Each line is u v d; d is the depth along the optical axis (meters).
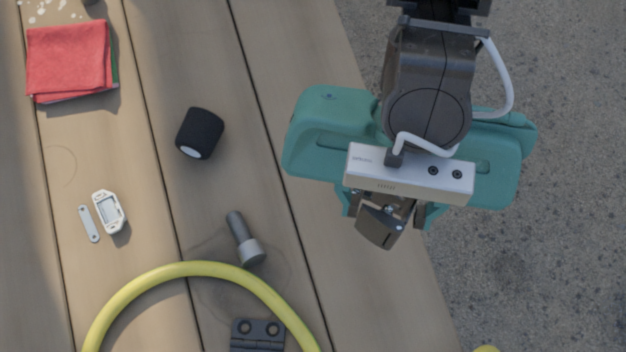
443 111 0.409
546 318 1.555
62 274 0.753
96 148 0.802
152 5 0.874
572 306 1.564
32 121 0.816
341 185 0.565
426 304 0.729
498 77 1.785
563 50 1.811
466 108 0.405
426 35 0.408
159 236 0.761
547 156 1.701
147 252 0.755
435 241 1.626
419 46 0.397
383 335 0.718
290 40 0.851
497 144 0.504
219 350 0.715
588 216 1.642
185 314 0.729
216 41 0.853
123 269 0.748
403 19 0.398
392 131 0.424
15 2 0.880
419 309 0.727
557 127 1.730
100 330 0.708
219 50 0.848
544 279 1.588
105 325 0.712
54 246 0.759
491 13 1.857
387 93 0.413
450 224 1.641
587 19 1.846
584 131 1.724
